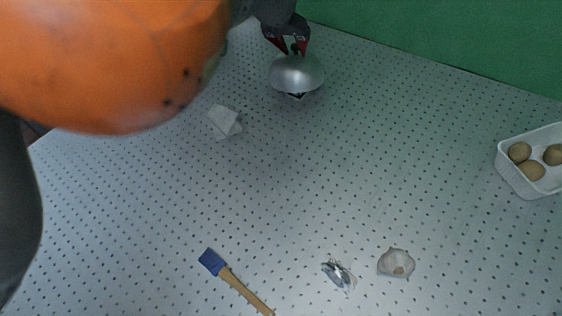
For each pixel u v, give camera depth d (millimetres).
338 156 747
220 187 739
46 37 137
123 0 150
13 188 206
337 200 680
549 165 653
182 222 698
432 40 856
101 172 815
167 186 761
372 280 575
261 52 1032
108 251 679
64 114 165
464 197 646
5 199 197
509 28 716
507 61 772
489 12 720
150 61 162
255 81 956
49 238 719
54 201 779
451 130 749
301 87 813
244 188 729
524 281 542
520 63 754
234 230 670
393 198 665
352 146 759
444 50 858
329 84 899
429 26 832
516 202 625
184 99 203
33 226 216
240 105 896
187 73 186
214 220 690
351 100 850
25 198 213
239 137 824
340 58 961
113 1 146
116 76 156
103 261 667
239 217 686
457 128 750
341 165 731
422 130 760
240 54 1041
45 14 134
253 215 685
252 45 1062
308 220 661
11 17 132
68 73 147
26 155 232
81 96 156
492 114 761
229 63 1019
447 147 722
